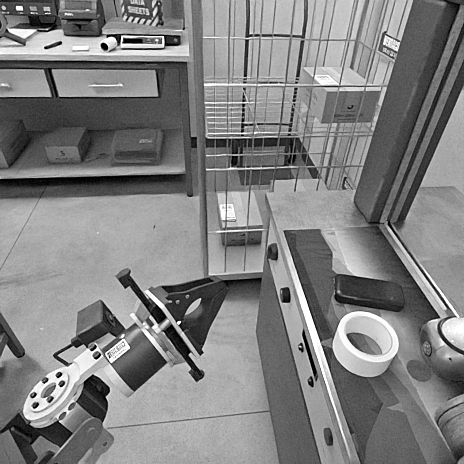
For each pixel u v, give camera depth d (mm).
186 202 2344
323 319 688
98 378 375
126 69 1847
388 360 573
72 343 409
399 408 560
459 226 937
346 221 936
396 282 734
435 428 538
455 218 965
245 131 2920
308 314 697
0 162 2208
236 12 2367
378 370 587
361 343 649
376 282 730
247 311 1674
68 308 1649
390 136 803
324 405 660
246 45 2165
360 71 1832
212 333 1573
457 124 1176
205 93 2684
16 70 1783
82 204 2283
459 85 717
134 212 2238
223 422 1285
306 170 2733
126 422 1273
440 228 928
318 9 2382
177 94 2665
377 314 701
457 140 1179
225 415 1304
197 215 2238
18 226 2090
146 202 2327
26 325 1569
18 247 1952
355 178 1783
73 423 310
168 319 361
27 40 1919
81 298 1697
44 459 290
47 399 312
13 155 2300
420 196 1044
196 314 410
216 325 1607
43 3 2039
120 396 1344
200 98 1103
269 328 1148
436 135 786
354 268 799
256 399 1354
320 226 915
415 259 837
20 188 2397
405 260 828
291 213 955
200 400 1343
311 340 655
